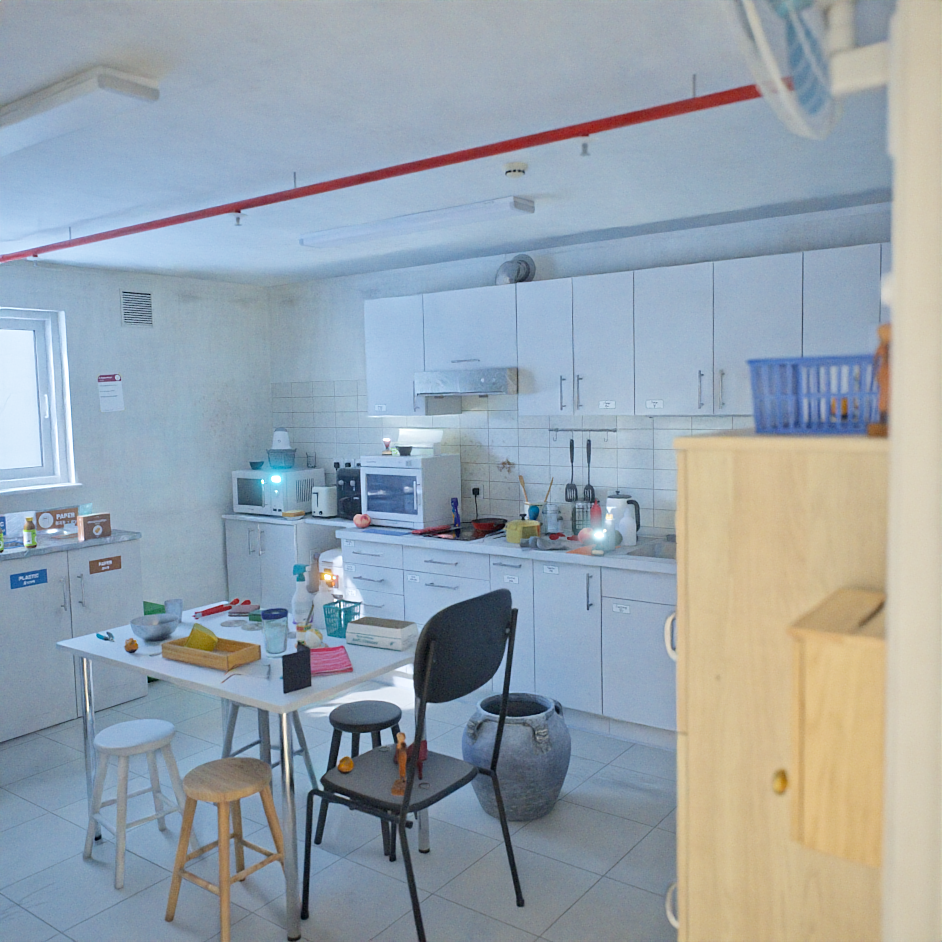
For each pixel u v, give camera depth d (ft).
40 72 6.666
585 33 6.180
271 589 18.133
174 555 17.990
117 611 15.287
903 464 2.950
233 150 8.875
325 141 8.639
